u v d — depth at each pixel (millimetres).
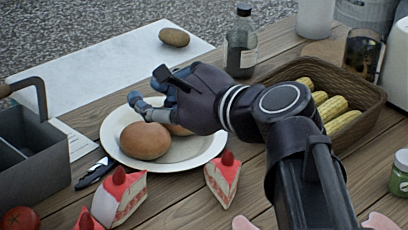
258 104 782
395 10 3467
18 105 1343
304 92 768
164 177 1369
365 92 1565
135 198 1275
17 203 1240
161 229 1253
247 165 1417
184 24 3693
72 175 1354
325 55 1774
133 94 946
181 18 3745
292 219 625
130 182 1251
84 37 3508
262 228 1274
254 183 1373
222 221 1281
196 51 2126
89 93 1903
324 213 633
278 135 729
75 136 1449
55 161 1269
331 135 1383
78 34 3528
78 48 3417
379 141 1515
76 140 1439
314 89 1652
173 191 1338
